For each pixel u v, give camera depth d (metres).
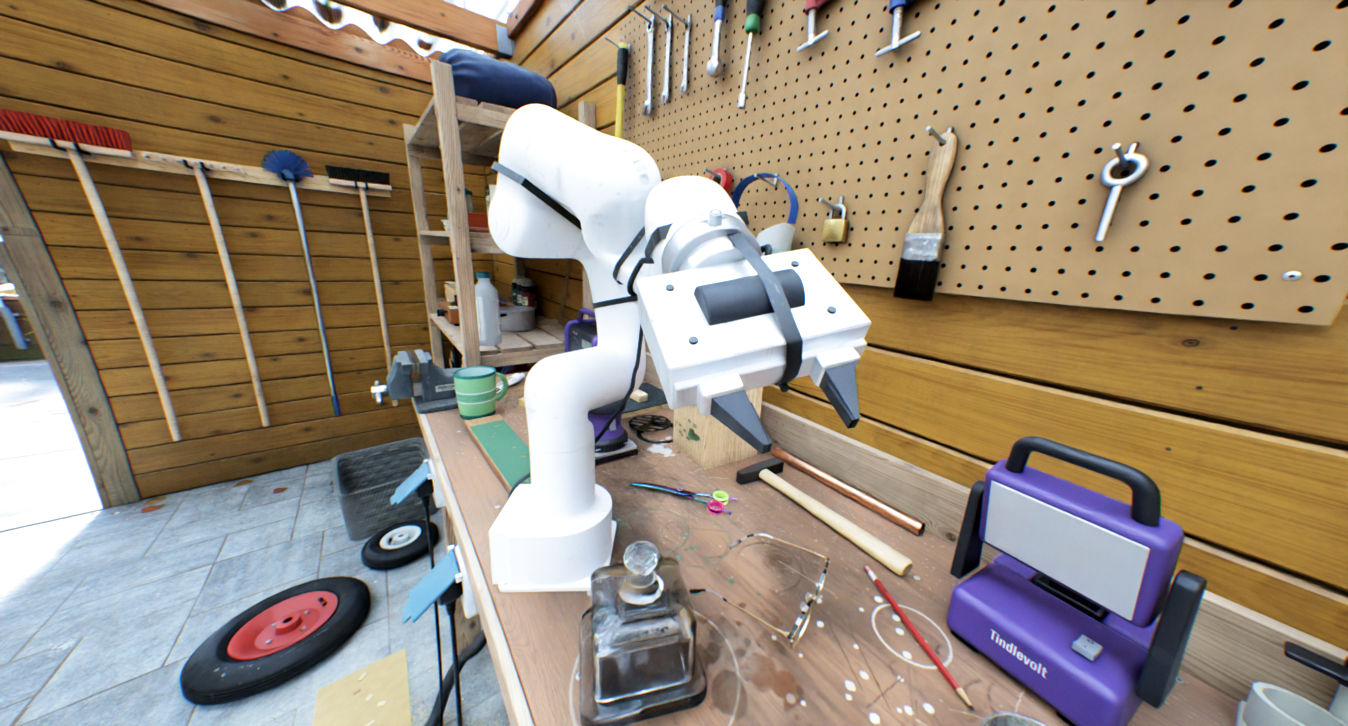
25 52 1.790
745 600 0.529
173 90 1.959
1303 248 0.399
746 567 0.582
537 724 0.392
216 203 2.080
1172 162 0.443
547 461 0.513
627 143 0.383
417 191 1.913
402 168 2.429
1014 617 0.453
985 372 0.613
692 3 0.959
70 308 1.942
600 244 0.414
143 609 1.601
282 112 2.133
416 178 1.901
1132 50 0.457
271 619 1.475
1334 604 0.431
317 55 2.161
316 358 2.399
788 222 0.763
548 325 1.883
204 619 1.551
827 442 0.808
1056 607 0.470
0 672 1.435
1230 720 0.448
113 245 1.916
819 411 0.841
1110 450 0.517
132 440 2.116
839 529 0.650
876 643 0.482
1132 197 0.464
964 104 0.569
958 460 0.648
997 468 0.456
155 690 1.344
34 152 1.819
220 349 2.191
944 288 0.611
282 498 2.191
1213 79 0.424
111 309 2.001
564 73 1.586
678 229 0.315
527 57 1.868
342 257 2.372
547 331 1.763
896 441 0.721
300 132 2.179
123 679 1.381
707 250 0.298
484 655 1.409
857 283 0.717
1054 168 0.507
